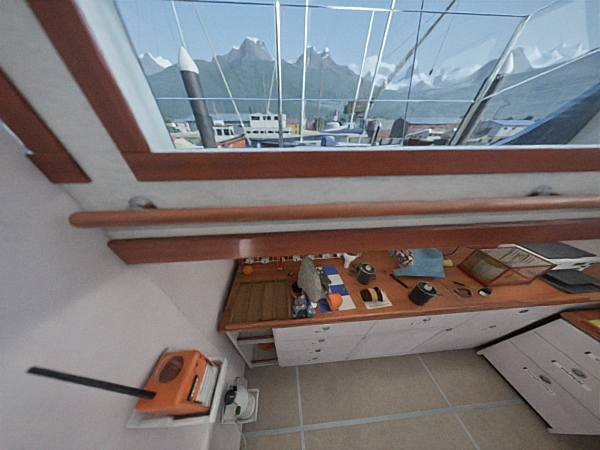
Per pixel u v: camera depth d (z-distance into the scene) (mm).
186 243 270
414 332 882
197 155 193
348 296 792
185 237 271
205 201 239
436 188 256
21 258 174
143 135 180
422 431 924
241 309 724
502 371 1097
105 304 253
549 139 1064
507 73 3651
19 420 168
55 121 168
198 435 492
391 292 811
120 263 279
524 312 796
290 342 826
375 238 298
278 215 206
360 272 828
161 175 204
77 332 218
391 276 890
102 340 247
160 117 207
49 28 127
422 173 230
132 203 226
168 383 302
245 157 198
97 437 235
